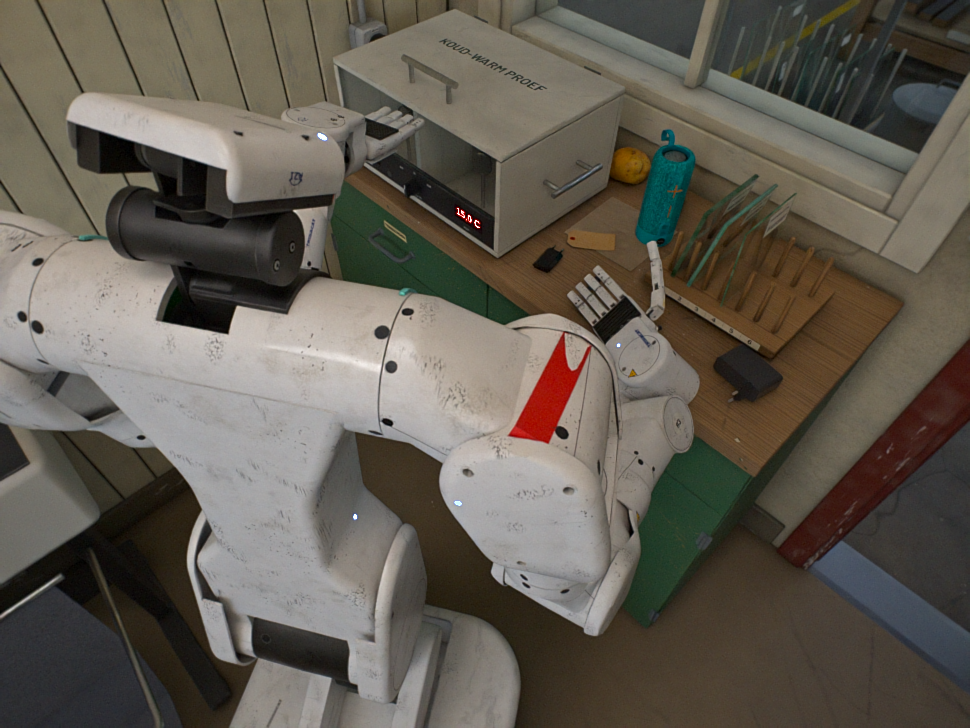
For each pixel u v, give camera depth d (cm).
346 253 166.5
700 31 119.6
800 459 153.3
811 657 159.9
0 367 47.2
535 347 44.5
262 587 63.6
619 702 153.5
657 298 97.2
